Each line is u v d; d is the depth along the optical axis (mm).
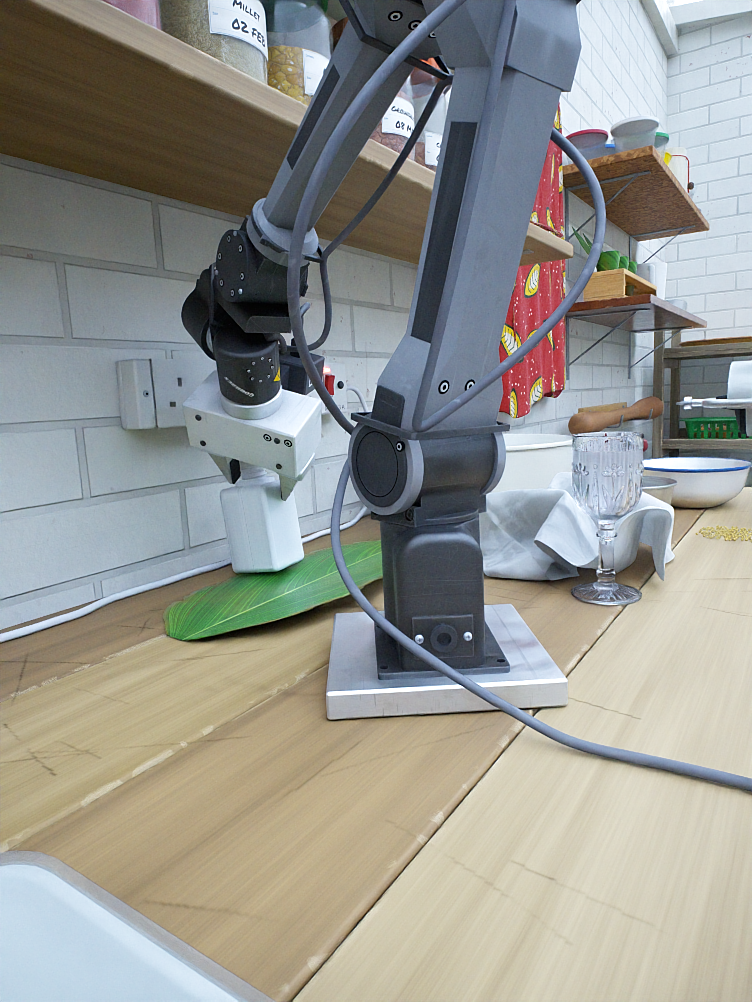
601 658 435
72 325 599
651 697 377
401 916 227
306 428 607
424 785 303
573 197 1754
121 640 513
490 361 380
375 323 1005
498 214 335
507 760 320
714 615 503
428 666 379
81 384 609
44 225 572
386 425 370
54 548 595
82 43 381
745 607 517
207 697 406
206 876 251
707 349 2396
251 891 242
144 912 234
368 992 198
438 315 325
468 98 318
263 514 664
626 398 2341
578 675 411
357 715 366
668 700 372
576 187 1680
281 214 477
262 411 593
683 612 513
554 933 216
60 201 583
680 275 2776
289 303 301
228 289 526
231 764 329
